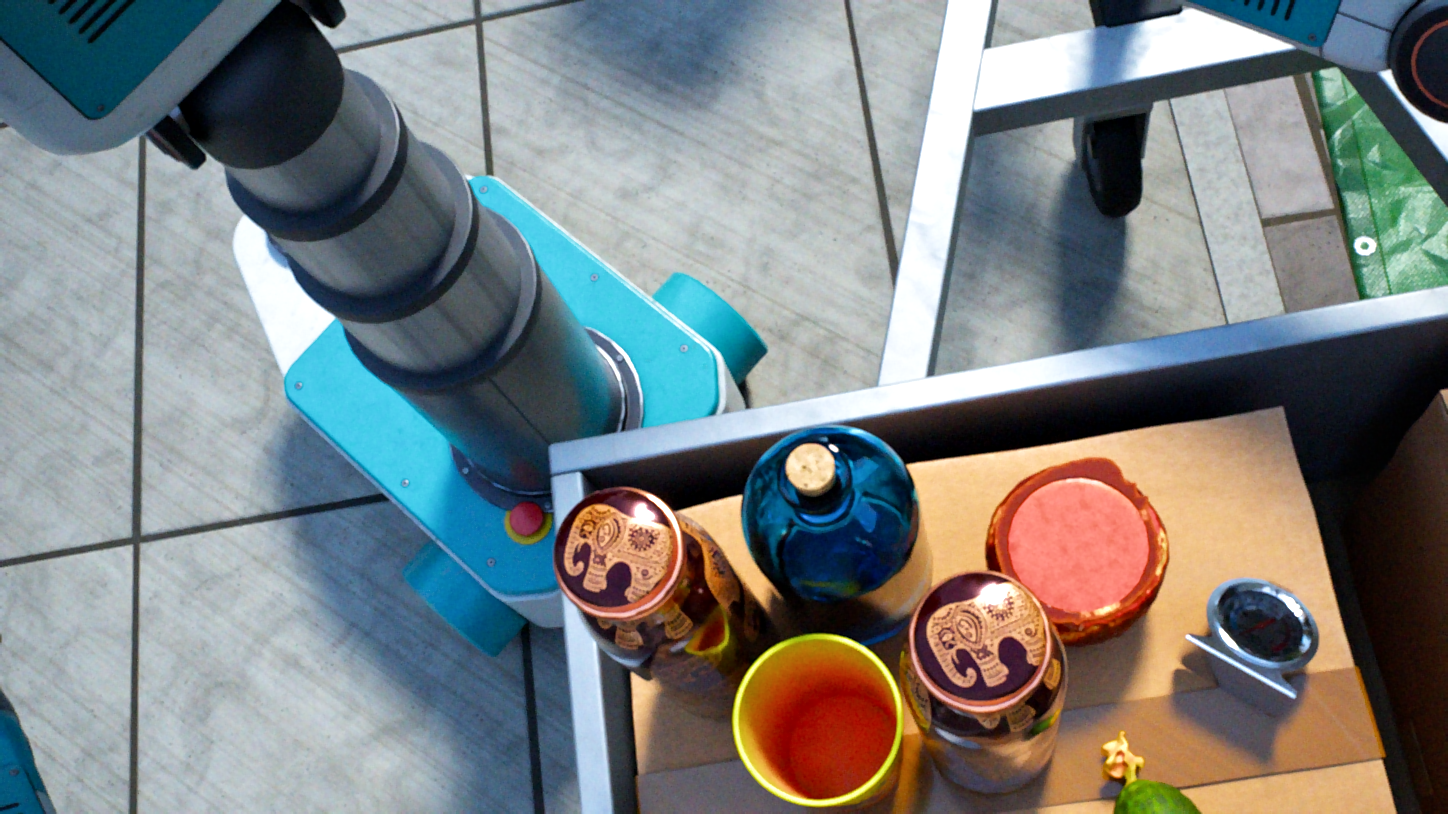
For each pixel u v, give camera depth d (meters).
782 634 0.880
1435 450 0.883
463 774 1.635
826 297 1.741
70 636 1.770
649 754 0.872
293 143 0.918
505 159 1.876
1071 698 0.838
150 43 0.755
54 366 1.897
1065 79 1.319
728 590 0.698
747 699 0.754
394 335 1.130
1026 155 1.754
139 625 1.760
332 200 0.985
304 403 1.564
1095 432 0.976
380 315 1.091
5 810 0.723
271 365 1.841
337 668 1.699
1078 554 0.802
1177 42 1.312
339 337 1.582
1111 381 0.892
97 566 1.793
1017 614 0.593
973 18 1.352
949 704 0.598
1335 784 0.801
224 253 1.905
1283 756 0.809
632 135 1.855
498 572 1.466
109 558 1.794
